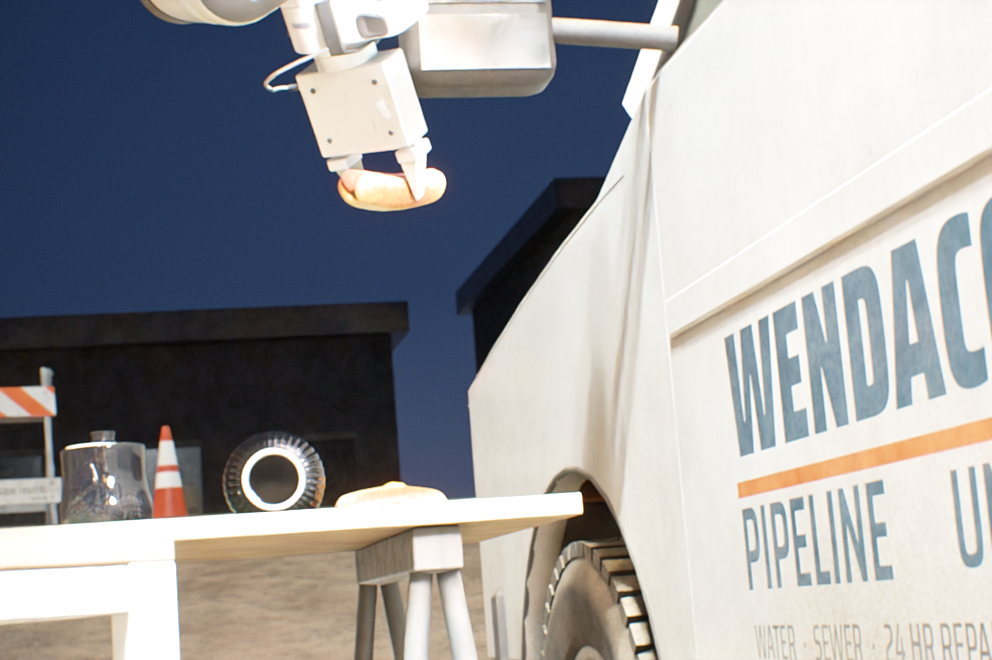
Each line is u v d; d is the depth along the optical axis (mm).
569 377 2777
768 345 1862
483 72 2150
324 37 1611
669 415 2249
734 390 1977
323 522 1525
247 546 1713
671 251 2192
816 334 1726
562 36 2191
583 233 2648
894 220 1536
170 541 1135
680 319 2148
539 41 2163
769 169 1837
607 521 3633
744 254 1908
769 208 1842
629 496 2455
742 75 1906
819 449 1733
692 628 2190
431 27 2140
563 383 2819
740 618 1991
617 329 2480
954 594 1450
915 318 1501
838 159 1654
